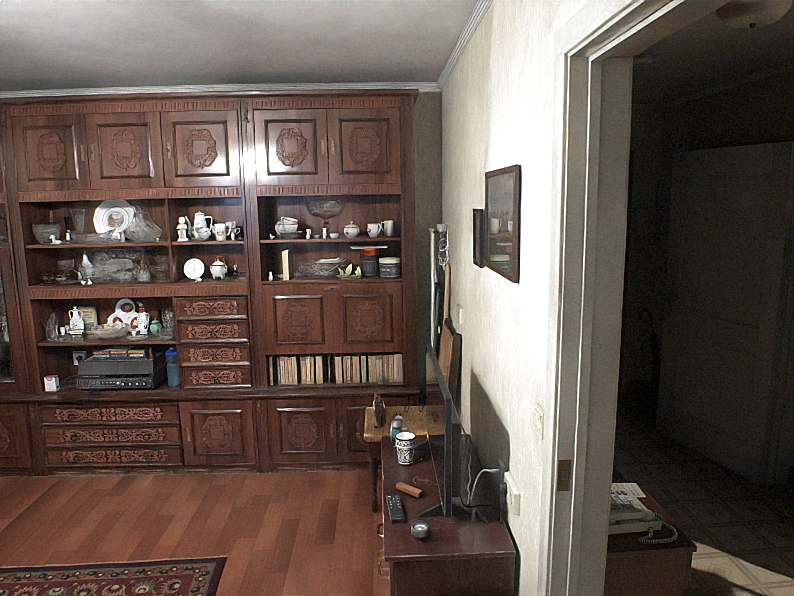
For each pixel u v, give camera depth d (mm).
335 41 2693
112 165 3339
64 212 3714
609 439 1414
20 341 3491
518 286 1774
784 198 3073
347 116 3356
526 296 1679
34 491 3389
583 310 1342
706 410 3723
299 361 3810
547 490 1451
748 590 2434
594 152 1280
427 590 1802
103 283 3512
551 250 1381
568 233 1321
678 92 4024
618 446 3959
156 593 2477
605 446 1417
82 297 3463
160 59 2934
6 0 1985
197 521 3080
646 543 1729
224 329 3532
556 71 1303
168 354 3588
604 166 1298
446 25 2467
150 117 3304
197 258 3806
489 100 2152
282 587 2538
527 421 1693
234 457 3615
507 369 1951
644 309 4386
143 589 2502
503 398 2023
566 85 1272
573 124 1279
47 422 3513
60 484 3482
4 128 3280
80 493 3374
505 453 2004
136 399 3491
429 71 3361
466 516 1987
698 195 3677
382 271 3560
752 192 3283
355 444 3636
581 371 1367
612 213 1318
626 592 1730
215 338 3541
